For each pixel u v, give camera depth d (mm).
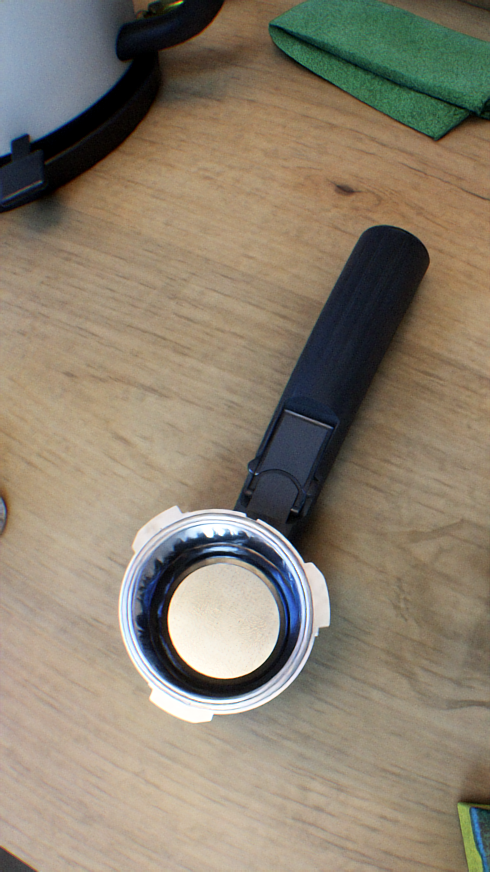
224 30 348
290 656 190
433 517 269
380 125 341
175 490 246
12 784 186
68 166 269
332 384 244
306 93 338
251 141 316
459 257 318
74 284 262
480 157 349
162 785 206
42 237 265
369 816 223
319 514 258
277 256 293
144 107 299
